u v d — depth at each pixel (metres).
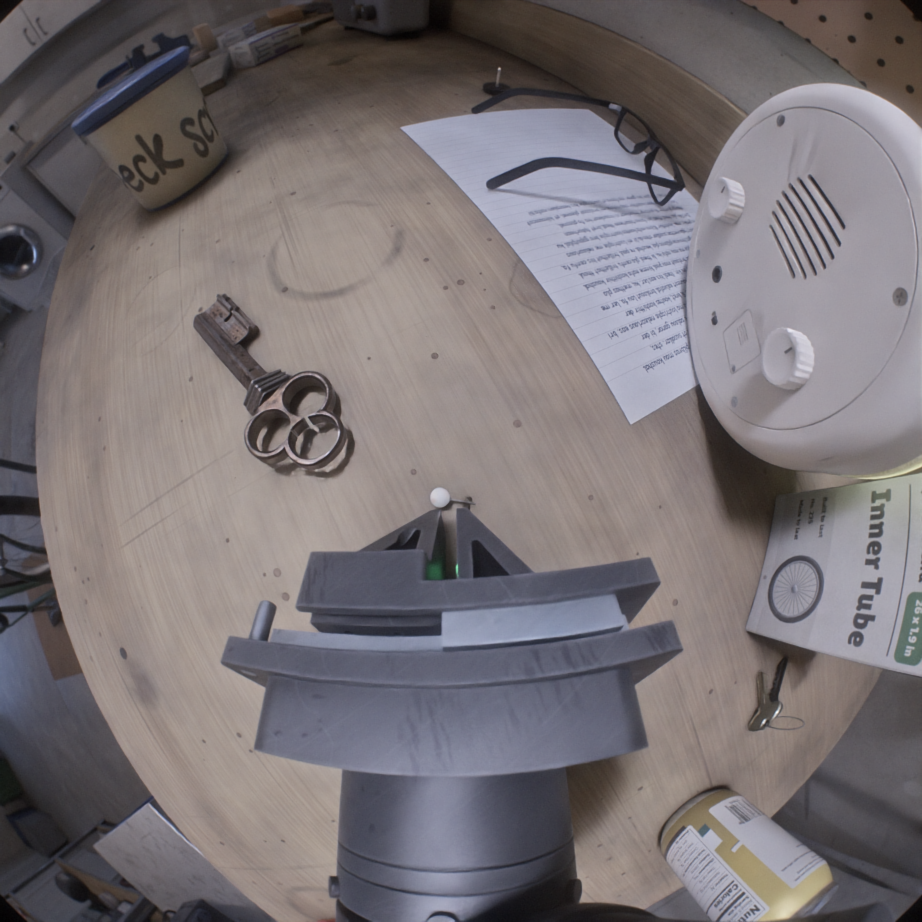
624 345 0.162
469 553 0.109
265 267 0.162
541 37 0.200
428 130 0.193
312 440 0.146
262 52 0.230
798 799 0.254
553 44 0.199
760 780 0.115
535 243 0.171
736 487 0.152
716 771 0.119
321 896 0.090
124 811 0.600
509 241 0.171
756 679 0.132
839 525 0.100
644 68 0.154
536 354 0.158
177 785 0.101
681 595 0.141
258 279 0.161
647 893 0.093
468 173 0.182
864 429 0.054
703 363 0.148
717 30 0.078
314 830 0.106
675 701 0.130
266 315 0.156
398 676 0.057
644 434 0.154
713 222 0.118
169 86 0.086
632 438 0.153
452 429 0.150
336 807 0.111
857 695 0.125
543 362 0.158
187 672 0.120
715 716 0.127
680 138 0.186
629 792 0.118
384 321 0.158
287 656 0.059
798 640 0.099
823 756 0.114
